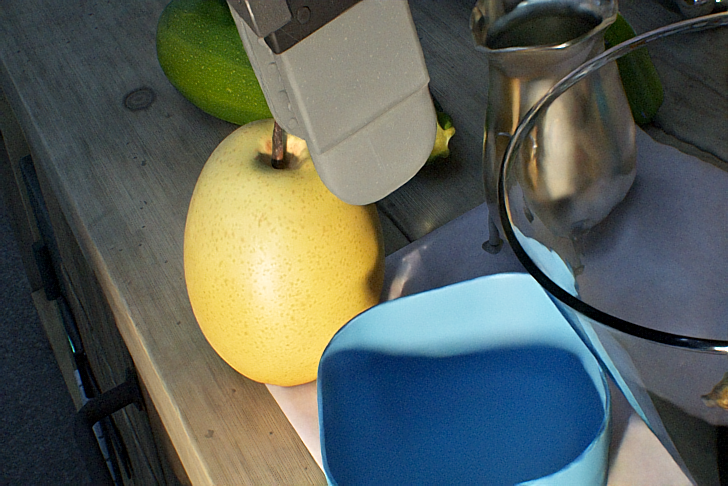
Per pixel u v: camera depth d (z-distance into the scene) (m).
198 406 0.564
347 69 0.381
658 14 0.728
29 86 0.823
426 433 0.512
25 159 1.589
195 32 0.711
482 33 0.552
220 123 0.741
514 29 0.565
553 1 0.563
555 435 0.495
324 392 0.481
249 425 0.549
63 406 2.193
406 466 0.502
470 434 0.508
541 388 0.510
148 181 0.710
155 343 0.603
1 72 0.895
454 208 0.633
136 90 0.791
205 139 0.731
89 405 0.784
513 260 0.593
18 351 2.332
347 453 0.494
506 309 0.509
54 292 1.631
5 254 2.576
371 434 0.510
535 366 0.512
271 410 0.553
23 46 0.868
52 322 2.182
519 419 0.508
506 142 0.545
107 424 1.080
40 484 2.062
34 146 0.831
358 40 0.380
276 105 0.431
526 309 0.507
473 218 0.623
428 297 0.507
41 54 0.854
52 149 0.758
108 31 0.859
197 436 0.550
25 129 0.856
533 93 0.531
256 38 0.422
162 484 0.828
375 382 0.514
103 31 0.861
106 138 0.755
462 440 0.507
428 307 0.508
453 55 0.743
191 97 0.724
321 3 0.371
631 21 0.729
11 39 0.880
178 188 0.699
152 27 0.850
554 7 0.563
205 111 0.730
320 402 0.472
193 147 0.727
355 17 0.377
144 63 0.815
